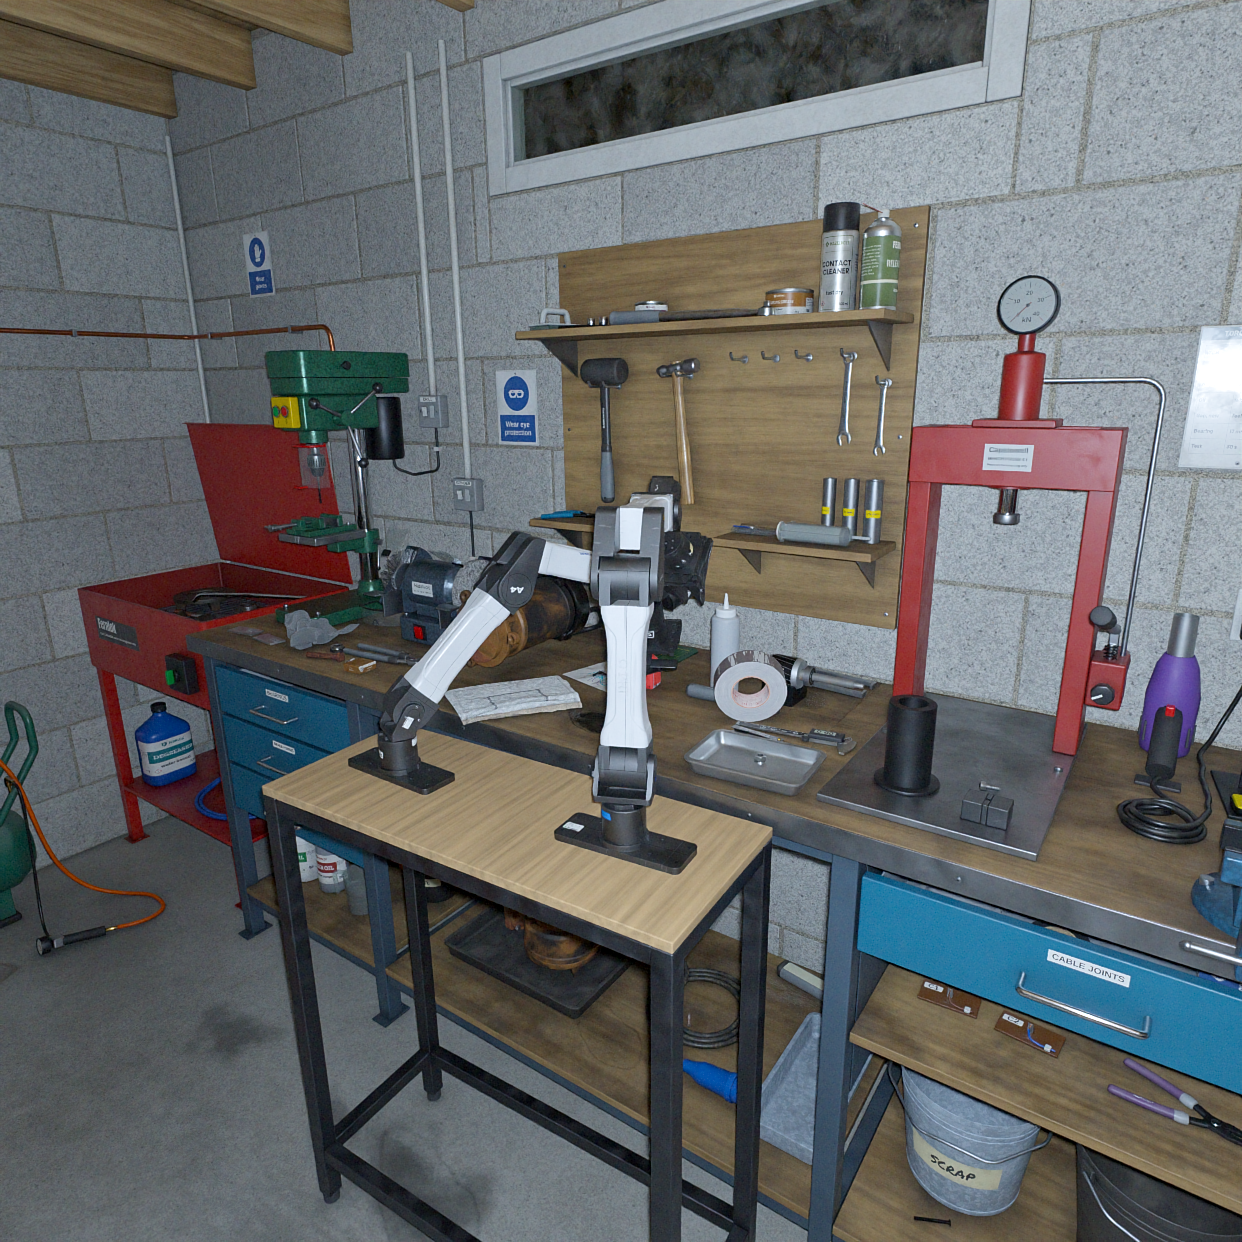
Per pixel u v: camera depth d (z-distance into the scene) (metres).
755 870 1.171
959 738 1.414
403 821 1.236
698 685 1.642
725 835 1.186
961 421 1.520
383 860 1.937
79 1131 1.744
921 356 1.534
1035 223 1.383
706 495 1.839
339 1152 1.537
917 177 1.470
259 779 2.142
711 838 1.178
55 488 2.584
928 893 1.149
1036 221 1.382
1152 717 1.357
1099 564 1.258
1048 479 1.264
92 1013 2.075
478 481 2.230
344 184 2.291
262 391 2.728
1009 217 1.402
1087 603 1.279
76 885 2.615
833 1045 1.282
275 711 2.019
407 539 2.481
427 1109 1.785
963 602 1.591
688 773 1.326
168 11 2.186
